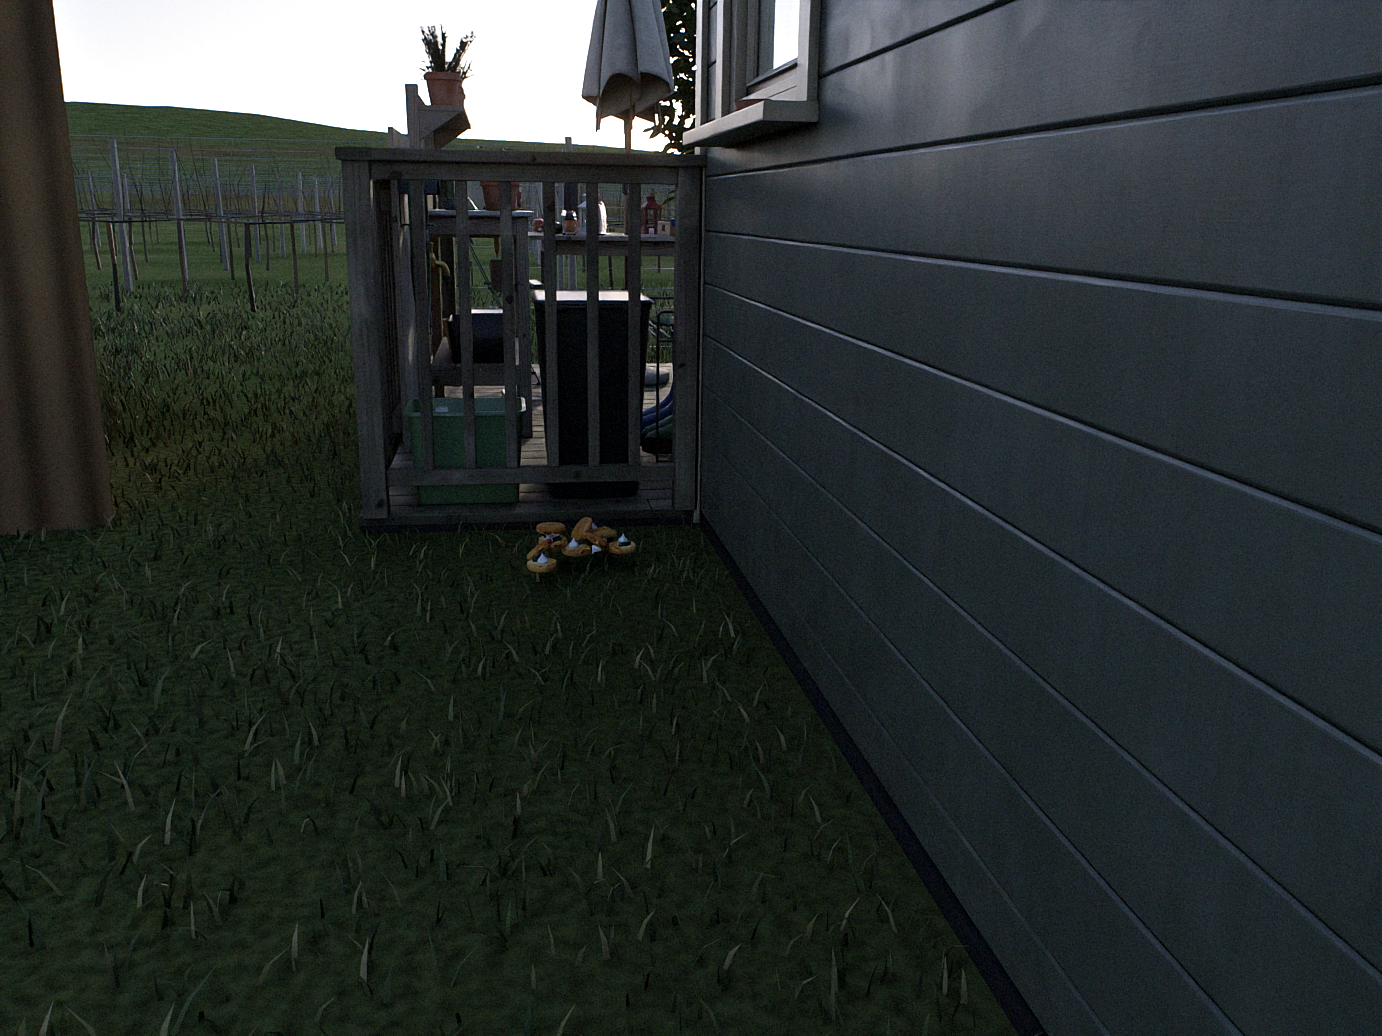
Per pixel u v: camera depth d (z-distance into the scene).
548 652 2.408
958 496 1.449
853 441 1.879
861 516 1.847
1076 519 1.148
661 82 5.353
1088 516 1.124
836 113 1.922
